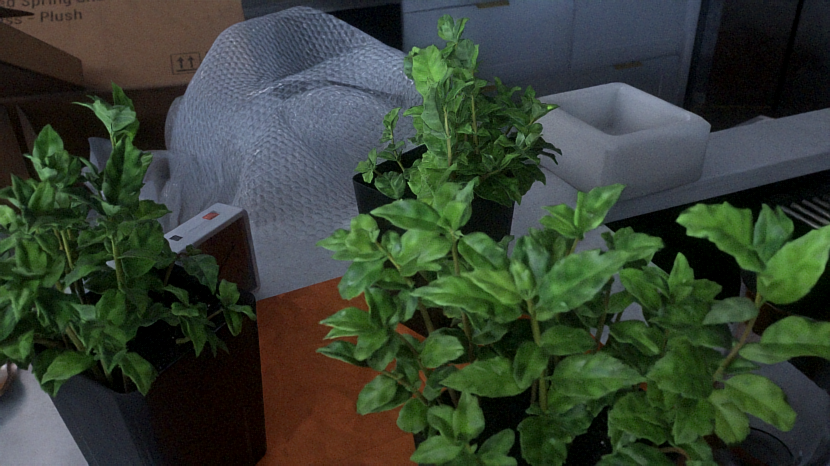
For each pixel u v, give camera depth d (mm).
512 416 349
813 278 264
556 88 2727
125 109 400
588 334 304
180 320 384
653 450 295
